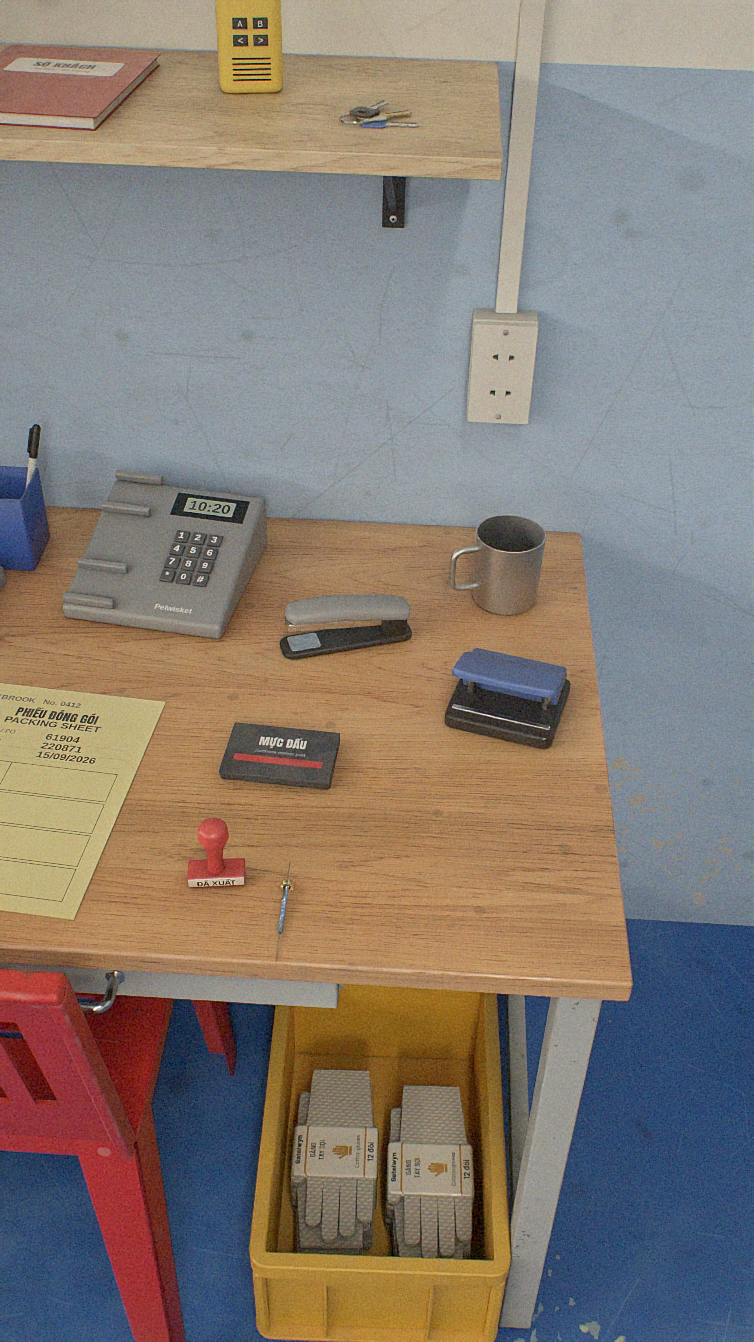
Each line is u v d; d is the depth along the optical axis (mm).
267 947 1099
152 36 1275
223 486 1606
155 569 1465
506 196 1342
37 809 1219
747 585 1656
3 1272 1623
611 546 1630
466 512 1610
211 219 1390
